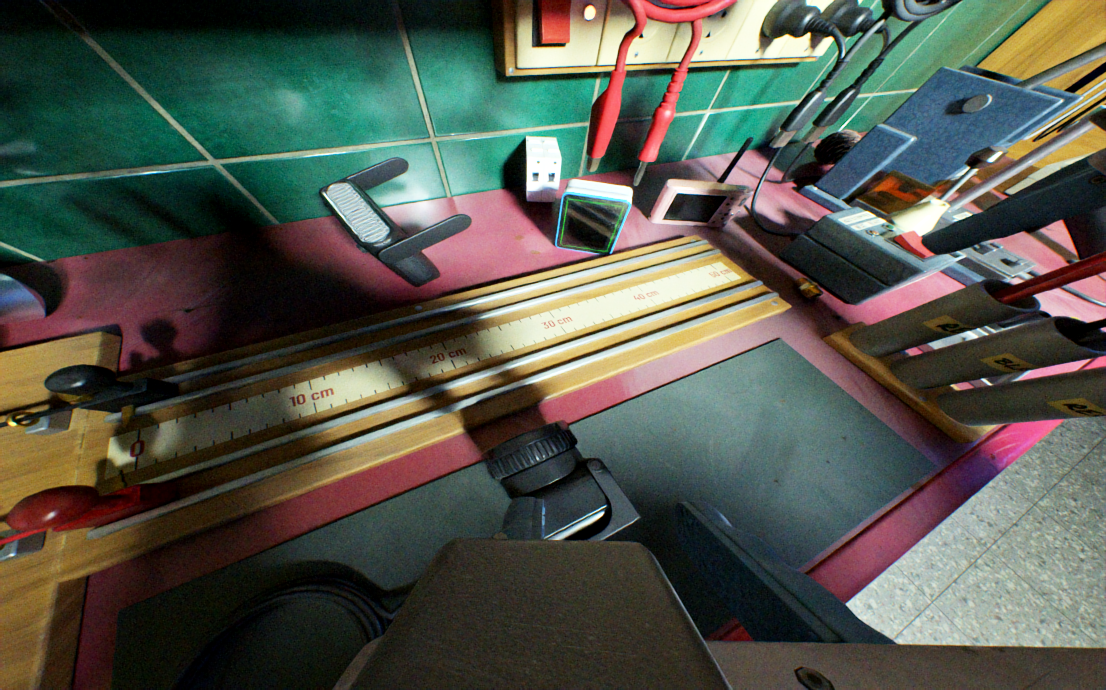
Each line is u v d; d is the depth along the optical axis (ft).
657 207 1.281
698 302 0.997
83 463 0.630
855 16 1.099
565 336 0.903
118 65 0.713
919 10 0.484
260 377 0.744
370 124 1.003
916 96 1.181
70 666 0.498
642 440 0.783
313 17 0.757
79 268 0.978
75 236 0.966
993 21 1.699
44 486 0.602
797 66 1.457
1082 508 3.320
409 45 0.874
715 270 1.121
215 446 0.666
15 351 0.756
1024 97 1.000
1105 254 0.606
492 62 0.981
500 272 1.105
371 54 0.856
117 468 0.628
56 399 0.698
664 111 0.487
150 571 0.578
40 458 0.629
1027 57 1.838
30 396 0.697
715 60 1.168
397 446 0.693
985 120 1.079
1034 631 2.679
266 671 0.512
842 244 1.059
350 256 1.097
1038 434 0.885
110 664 0.509
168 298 0.937
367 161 1.101
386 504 0.662
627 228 1.315
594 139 0.500
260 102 0.856
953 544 3.027
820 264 1.145
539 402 0.787
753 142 1.832
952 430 0.841
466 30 0.888
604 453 0.757
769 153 1.860
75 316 0.878
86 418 0.682
